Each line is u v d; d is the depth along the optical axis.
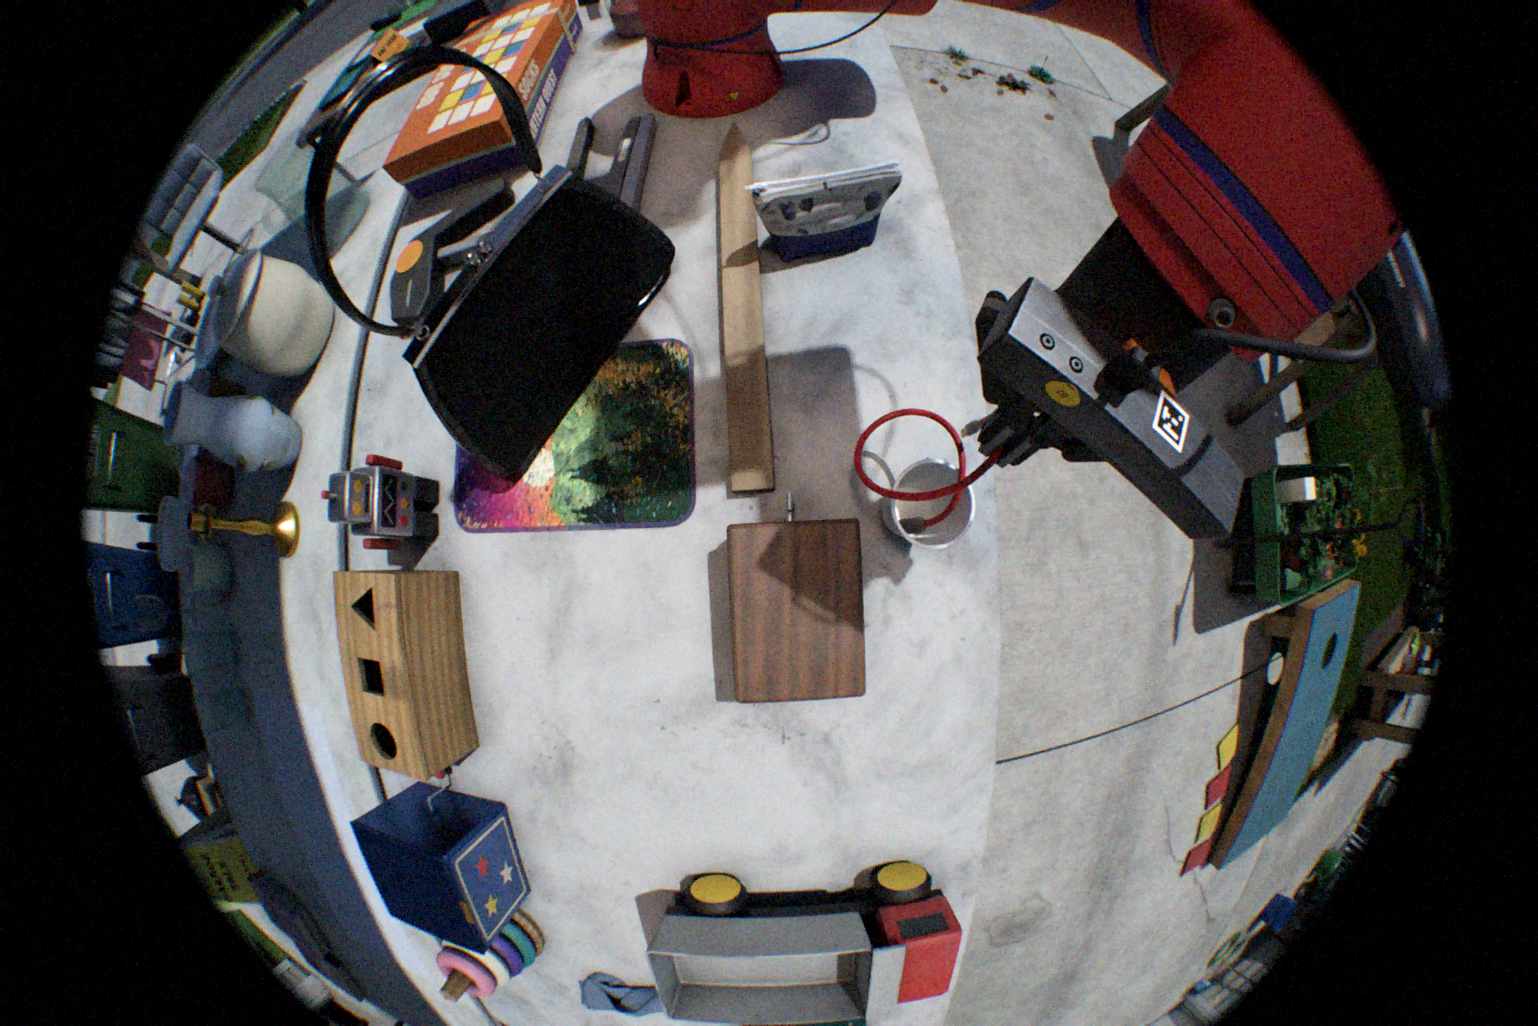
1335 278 0.061
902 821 0.422
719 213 0.489
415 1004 0.354
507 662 0.440
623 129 0.506
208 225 0.717
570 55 0.521
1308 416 1.106
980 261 1.268
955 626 0.443
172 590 1.089
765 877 0.416
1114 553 1.180
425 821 0.339
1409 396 0.392
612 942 0.402
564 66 0.510
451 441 0.464
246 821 0.389
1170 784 1.092
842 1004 0.294
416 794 0.388
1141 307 0.137
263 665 0.432
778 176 0.494
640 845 0.420
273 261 0.340
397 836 0.294
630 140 0.476
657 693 0.438
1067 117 1.358
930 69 1.372
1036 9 0.098
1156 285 0.127
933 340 0.472
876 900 0.376
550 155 0.504
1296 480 0.820
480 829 0.359
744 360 0.450
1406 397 0.409
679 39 0.384
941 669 0.439
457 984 0.248
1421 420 1.210
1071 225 1.290
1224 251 0.089
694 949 0.293
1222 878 1.006
